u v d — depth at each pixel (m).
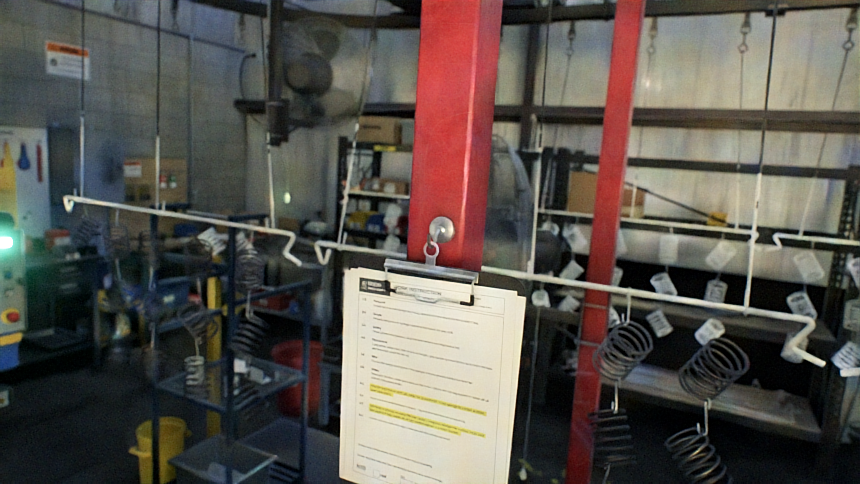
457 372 0.648
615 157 1.770
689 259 4.547
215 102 6.091
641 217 4.114
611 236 1.800
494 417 0.632
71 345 4.340
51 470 3.074
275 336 5.452
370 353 0.701
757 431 4.081
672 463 3.561
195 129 5.902
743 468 3.555
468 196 0.661
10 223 2.134
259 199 6.573
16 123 4.393
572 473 1.942
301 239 5.734
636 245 4.722
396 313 0.678
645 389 3.996
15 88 4.357
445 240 0.664
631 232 4.729
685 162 3.689
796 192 4.175
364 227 4.975
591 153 4.814
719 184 4.396
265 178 6.499
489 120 0.691
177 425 2.995
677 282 4.359
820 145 4.074
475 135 0.657
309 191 6.229
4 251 2.142
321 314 5.393
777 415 3.702
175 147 5.711
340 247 1.434
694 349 4.400
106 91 5.002
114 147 4.774
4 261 2.147
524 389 4.365
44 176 4.608
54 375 4.269
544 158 4.102
